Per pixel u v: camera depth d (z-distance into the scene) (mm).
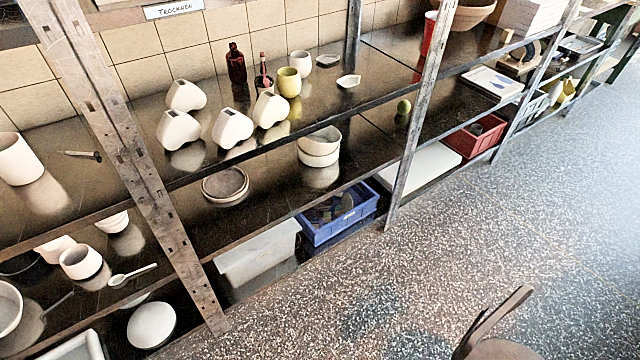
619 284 1702
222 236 1152
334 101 1110
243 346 1458
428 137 1562
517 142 2498
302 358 1429
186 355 1428
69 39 549
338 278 1693
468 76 1926
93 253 1030
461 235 1895
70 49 554
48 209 768
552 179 2228
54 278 1031
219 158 902
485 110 1730
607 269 1762
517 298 885
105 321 1337
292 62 1165
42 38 524
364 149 1492
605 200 2106
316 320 1543
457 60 1338
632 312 1601
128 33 985
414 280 1694
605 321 1568
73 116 1031
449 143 2138
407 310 1585
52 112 992
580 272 1746
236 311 1565
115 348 1268
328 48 1390
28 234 719
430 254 1803
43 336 912
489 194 2121
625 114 2790
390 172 1903
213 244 1129
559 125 2661
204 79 1192
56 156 894
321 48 1389
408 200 1831
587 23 3017
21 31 508
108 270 1054
